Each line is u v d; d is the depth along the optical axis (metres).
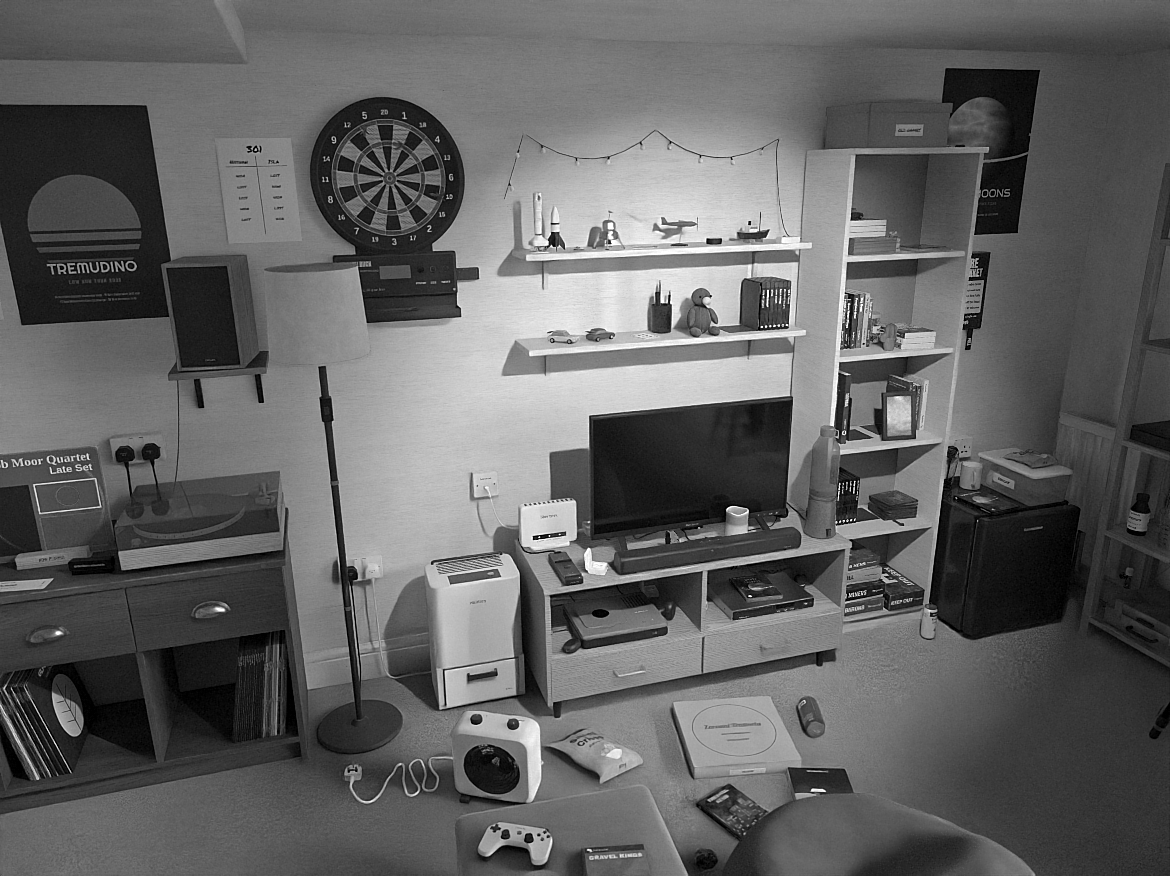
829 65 2.961
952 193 3.045
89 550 2.471
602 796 1.997
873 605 3.333
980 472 3.387
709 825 2.391
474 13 2.229
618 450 2.793
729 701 2.869
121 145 2.414
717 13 2.282
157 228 2.500
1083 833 2.342
